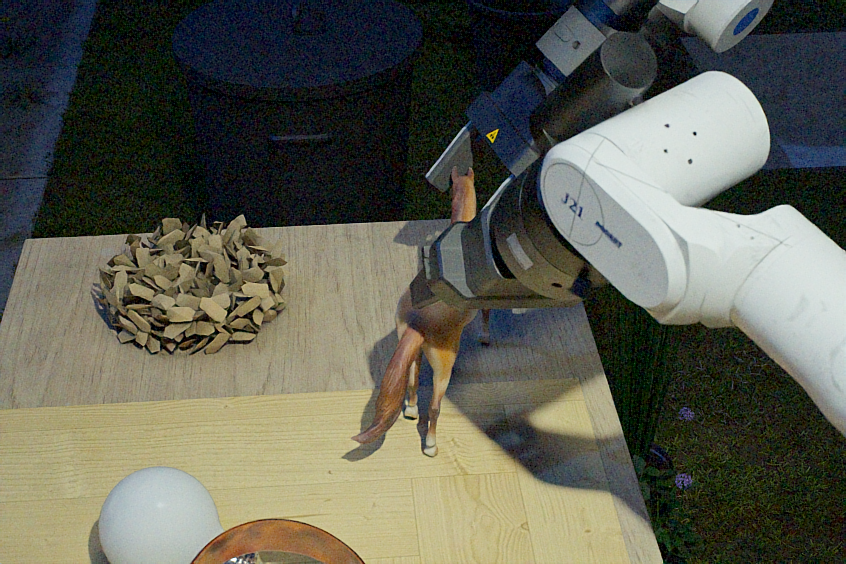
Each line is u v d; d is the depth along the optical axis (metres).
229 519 0.992
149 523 0.892
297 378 1.129
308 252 1.286
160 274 1.182
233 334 1.162
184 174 3.175
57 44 3.774
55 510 1.000
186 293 1.169
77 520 0.991
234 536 0.902
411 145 3.287
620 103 0.751
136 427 1.077
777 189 3.111
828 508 2.256
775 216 0.698
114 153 3.259
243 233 1.241
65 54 3.721
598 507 1.001
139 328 1.148
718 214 0.695
